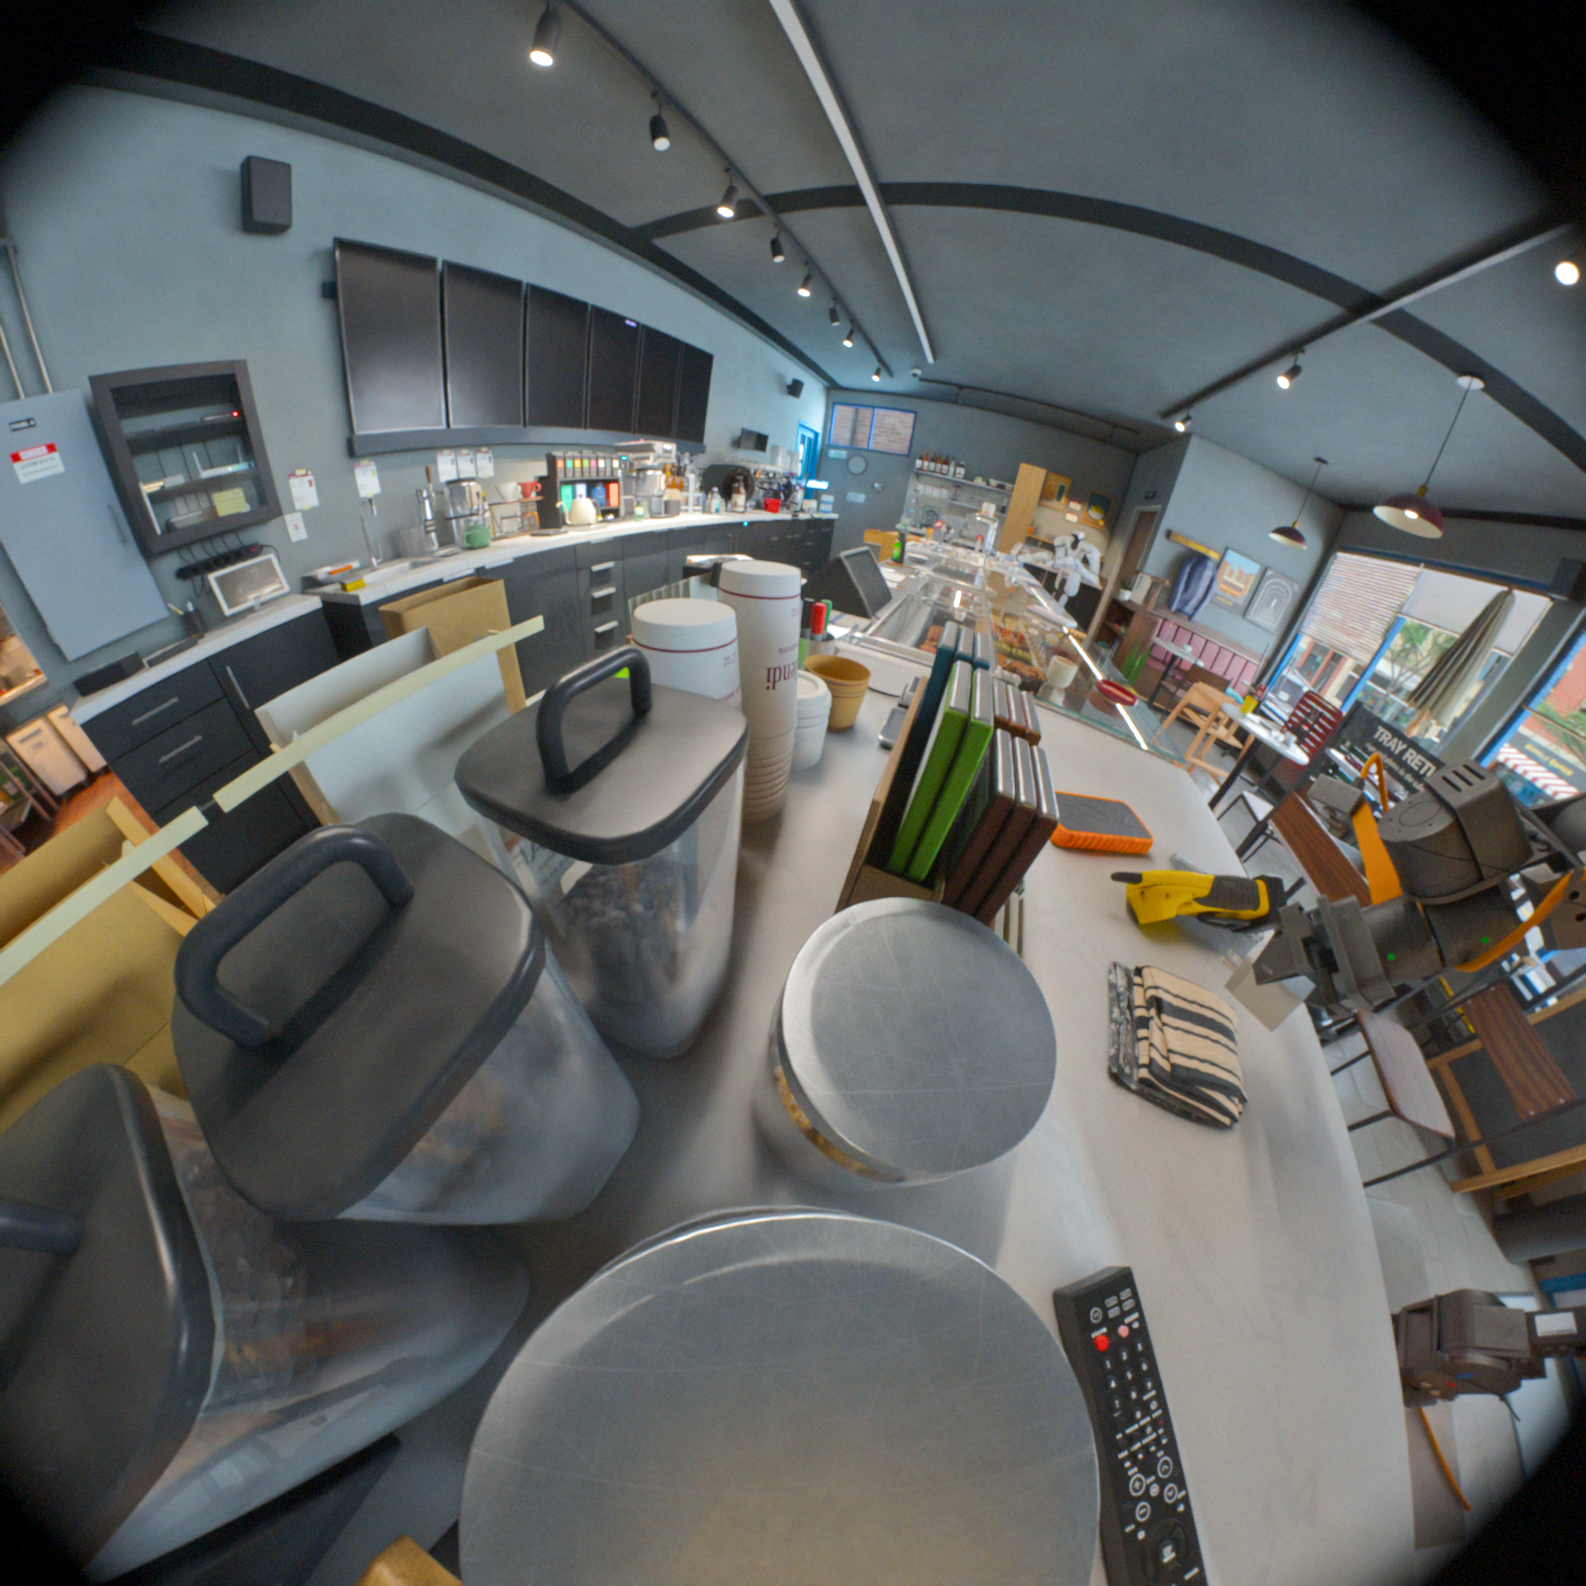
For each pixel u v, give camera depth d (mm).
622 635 2392
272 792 1118
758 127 620
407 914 91
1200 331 1035
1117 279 986
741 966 308
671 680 235
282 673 1034
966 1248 170
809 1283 64
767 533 3466
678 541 2471
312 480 1034
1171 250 662
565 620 1950
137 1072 61
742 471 3200
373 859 82
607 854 120
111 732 553
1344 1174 141
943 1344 53
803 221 1196
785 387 3783
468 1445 75
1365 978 125
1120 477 3730
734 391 3133
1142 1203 172
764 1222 74
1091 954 328
